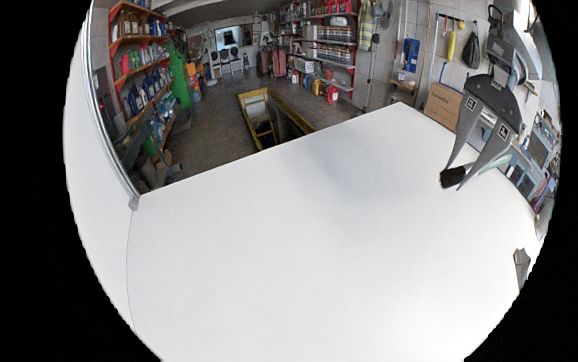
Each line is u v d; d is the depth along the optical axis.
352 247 0.239
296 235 0.260
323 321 0.137
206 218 0.262
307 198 0.328
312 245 0.245
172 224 0.225
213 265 0.188
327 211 0.302
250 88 3.696
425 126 0.585
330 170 0.396
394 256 0.213
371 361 0.066
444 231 0.224
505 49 0.051
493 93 0.105
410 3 1.315
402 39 1.631
